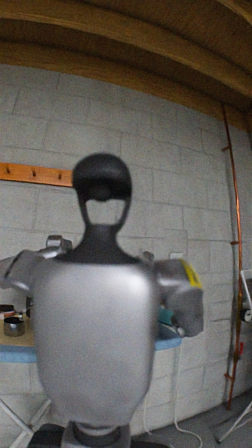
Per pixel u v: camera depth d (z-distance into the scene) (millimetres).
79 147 1054
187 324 381
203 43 1059
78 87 1116
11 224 874
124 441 264
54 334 274
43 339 275
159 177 1193
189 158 1305
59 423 749
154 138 1234
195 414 1000
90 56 1195
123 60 1253
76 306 279
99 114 1131
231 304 1231
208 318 1150
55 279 292
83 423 272
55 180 965
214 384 1086
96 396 255
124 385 256
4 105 943
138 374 260
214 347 1131
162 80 1374
